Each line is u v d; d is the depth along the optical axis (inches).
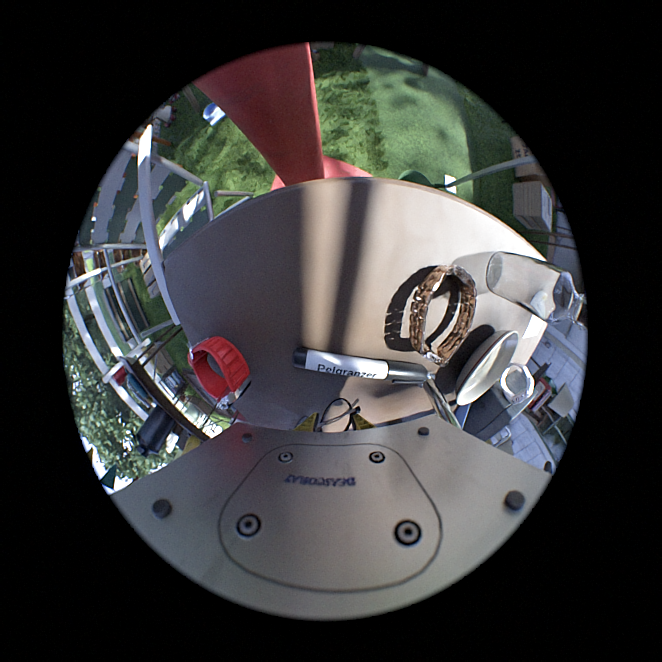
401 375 3.92
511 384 4.54
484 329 3.49
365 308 3.53
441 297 3.14
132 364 10.18
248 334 4.15
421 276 2.94
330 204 2.32
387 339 3.98
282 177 9.48
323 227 2.60
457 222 2.01
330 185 2.10
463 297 2.85
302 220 2.52
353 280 3.18
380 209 2.28
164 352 46.92
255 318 3.83
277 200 2.27
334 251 2.86
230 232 2.57
